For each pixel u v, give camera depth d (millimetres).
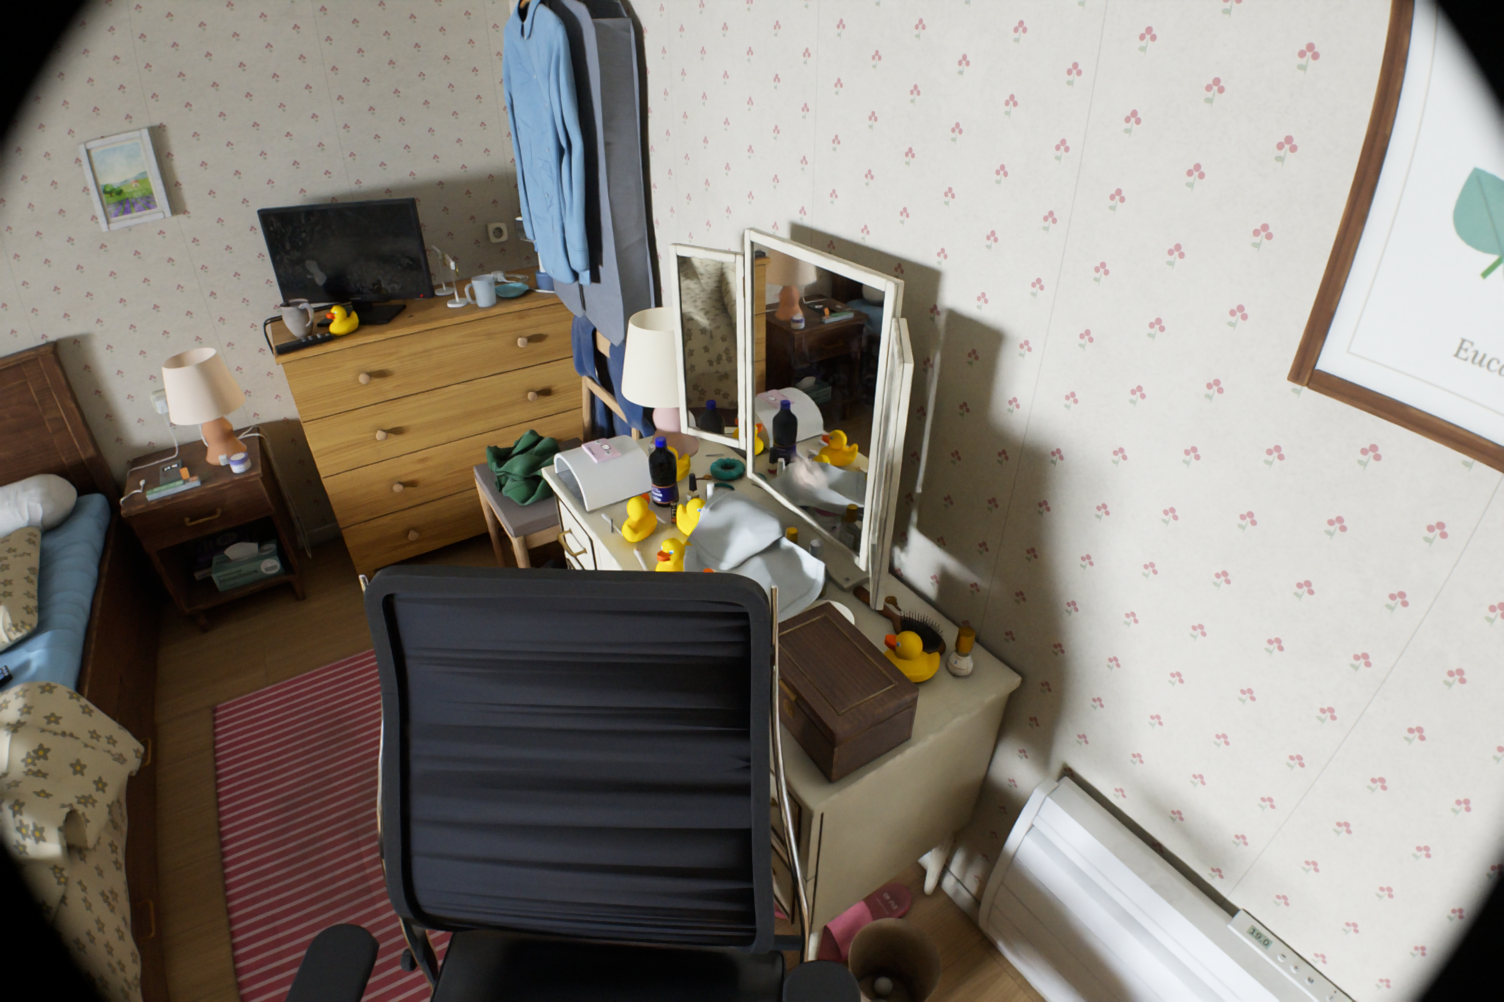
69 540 1885
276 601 2434
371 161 2242
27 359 1849
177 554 2302
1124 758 1063
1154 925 975
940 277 1090
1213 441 810
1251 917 923
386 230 2099
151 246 1987
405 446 2341
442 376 2306
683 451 1773
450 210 2454
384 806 775
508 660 766
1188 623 907
